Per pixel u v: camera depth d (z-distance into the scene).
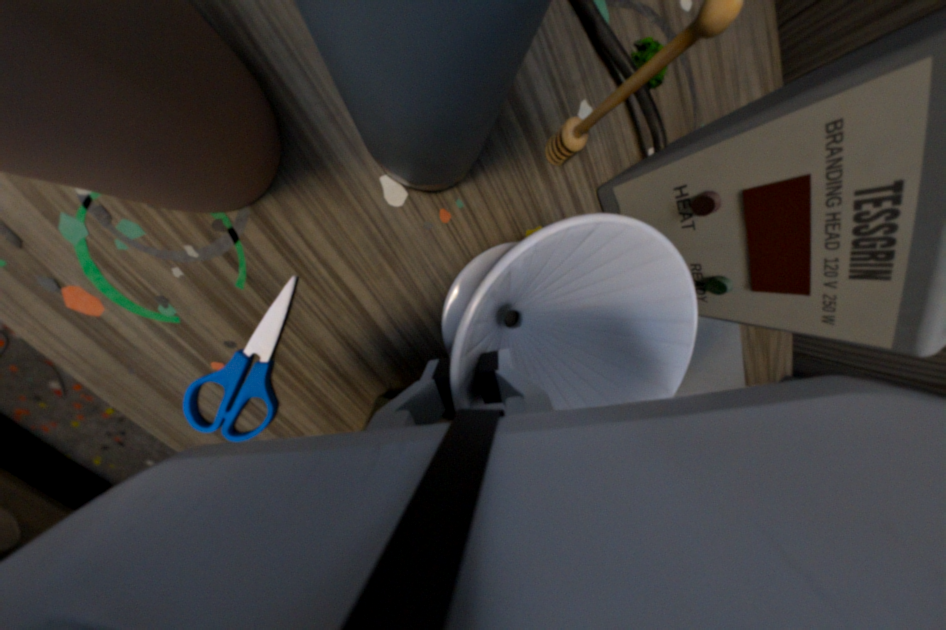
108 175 0.077
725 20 0.069
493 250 0.140
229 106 0.092
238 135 0.100
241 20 0.114
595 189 0.184
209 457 0.063
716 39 0.175
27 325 0.123
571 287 0.123
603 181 0.184
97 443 0.850
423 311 0.177
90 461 0.859
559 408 0.125
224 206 0.126
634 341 0.117
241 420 0.166
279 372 0.164
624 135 0.178
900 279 0.079
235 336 0.152
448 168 0.120
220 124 0.089
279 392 0.168
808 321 0.110
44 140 0.056
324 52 0.066
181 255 0.134
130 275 0.130
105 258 0.125
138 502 0.053
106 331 0.134
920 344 0.082
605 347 0.129
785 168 0.090
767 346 0.296
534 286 0.124
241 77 0.102
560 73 0.156
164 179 0.089
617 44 0.147
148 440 0.893
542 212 0.179
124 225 0.124
